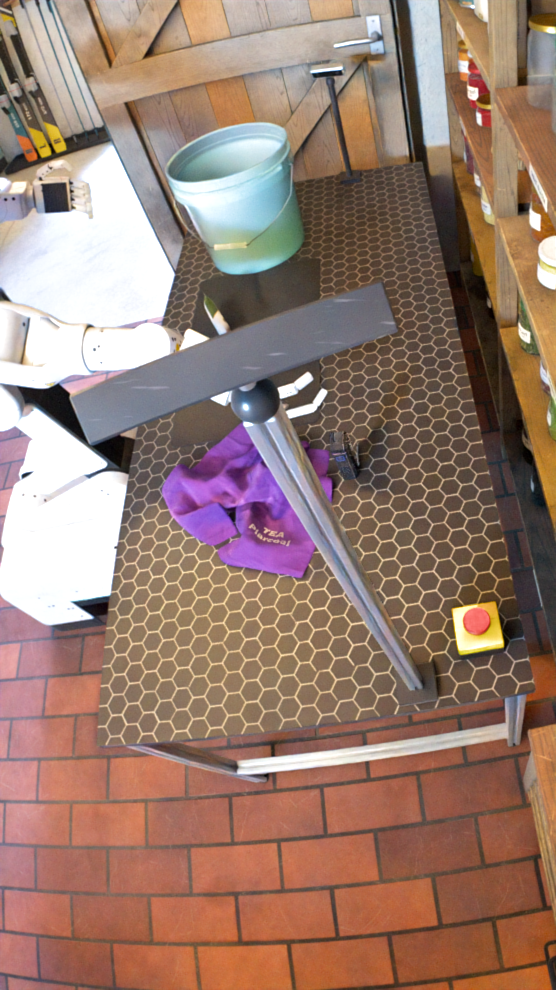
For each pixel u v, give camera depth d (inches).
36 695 60.35
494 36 34.83
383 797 55.15
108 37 55.01
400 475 42.77
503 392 65.99
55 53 121.81
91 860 50.42
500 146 41.91
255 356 11.15
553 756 28.67
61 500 54.14
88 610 66.55
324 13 58.15
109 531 55.66
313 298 53.74
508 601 37.30
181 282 56.75
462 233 86.39
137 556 39.69
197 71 60.25
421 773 56.42
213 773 56.29
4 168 142.70
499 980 45.27
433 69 69.58
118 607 37.52
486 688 34.32
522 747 57.59
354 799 55.05
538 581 61.72
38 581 53.10
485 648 33.97
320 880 50.61
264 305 53.59
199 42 58.20
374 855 52.01
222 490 41.27
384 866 51.43
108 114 62.08
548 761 28.54
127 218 115.97
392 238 58.65
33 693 60.47
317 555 39.46
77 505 54.32
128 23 54.21
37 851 50.35
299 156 73.26
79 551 54.45
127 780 55.49
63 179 42.89
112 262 106.81
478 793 55.21
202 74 60.70
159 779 55.72
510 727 46.72
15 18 112.56
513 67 36.87
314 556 39.42
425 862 51.62
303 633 36.46
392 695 34.23
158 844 51.92
